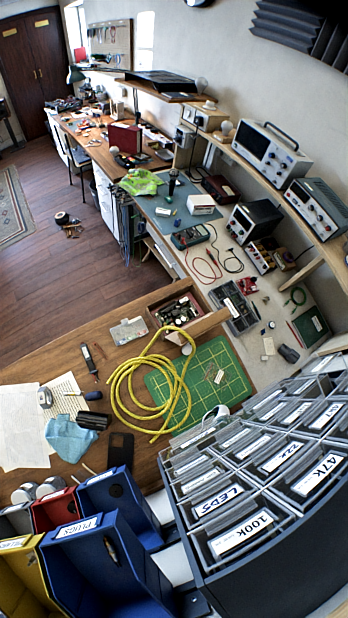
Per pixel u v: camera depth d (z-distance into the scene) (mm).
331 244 555
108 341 685
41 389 608
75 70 654
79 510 334
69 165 1675
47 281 1698
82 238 1779
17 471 603
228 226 921
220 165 983
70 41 799
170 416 633
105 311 1650
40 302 1664
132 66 770
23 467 605
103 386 659
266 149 502
